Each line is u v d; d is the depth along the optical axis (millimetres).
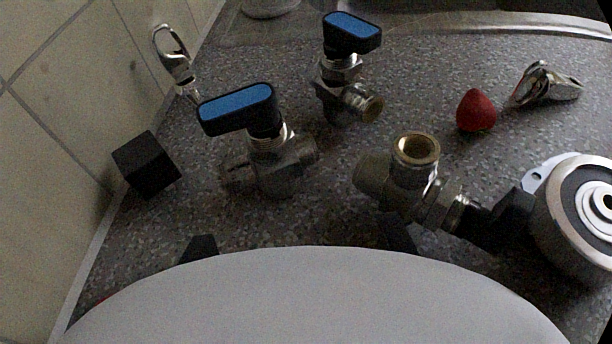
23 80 139
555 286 128
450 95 213
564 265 115
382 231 59
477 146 183
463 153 182
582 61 212
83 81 177
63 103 163
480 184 168
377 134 203
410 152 136
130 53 217
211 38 322
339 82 183
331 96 192
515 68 218
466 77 221
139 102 229
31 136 145
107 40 194
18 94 136
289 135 153
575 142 171
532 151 173
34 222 147
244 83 263
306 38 286
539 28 239
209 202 193
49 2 149
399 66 241
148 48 237
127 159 180
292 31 293
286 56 276
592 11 312
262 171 160
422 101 214
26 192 142
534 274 134
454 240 152
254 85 140
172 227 187
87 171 182
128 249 183
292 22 307
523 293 130
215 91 263
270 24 313
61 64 160
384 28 270
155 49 204
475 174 172
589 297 120
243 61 284
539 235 126
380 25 275
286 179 170
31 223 145
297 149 164
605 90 190
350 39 153
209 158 217
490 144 182
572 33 231
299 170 167
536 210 129
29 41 140
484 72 221
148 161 176
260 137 145
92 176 186
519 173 167
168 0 261
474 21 258
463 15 268
